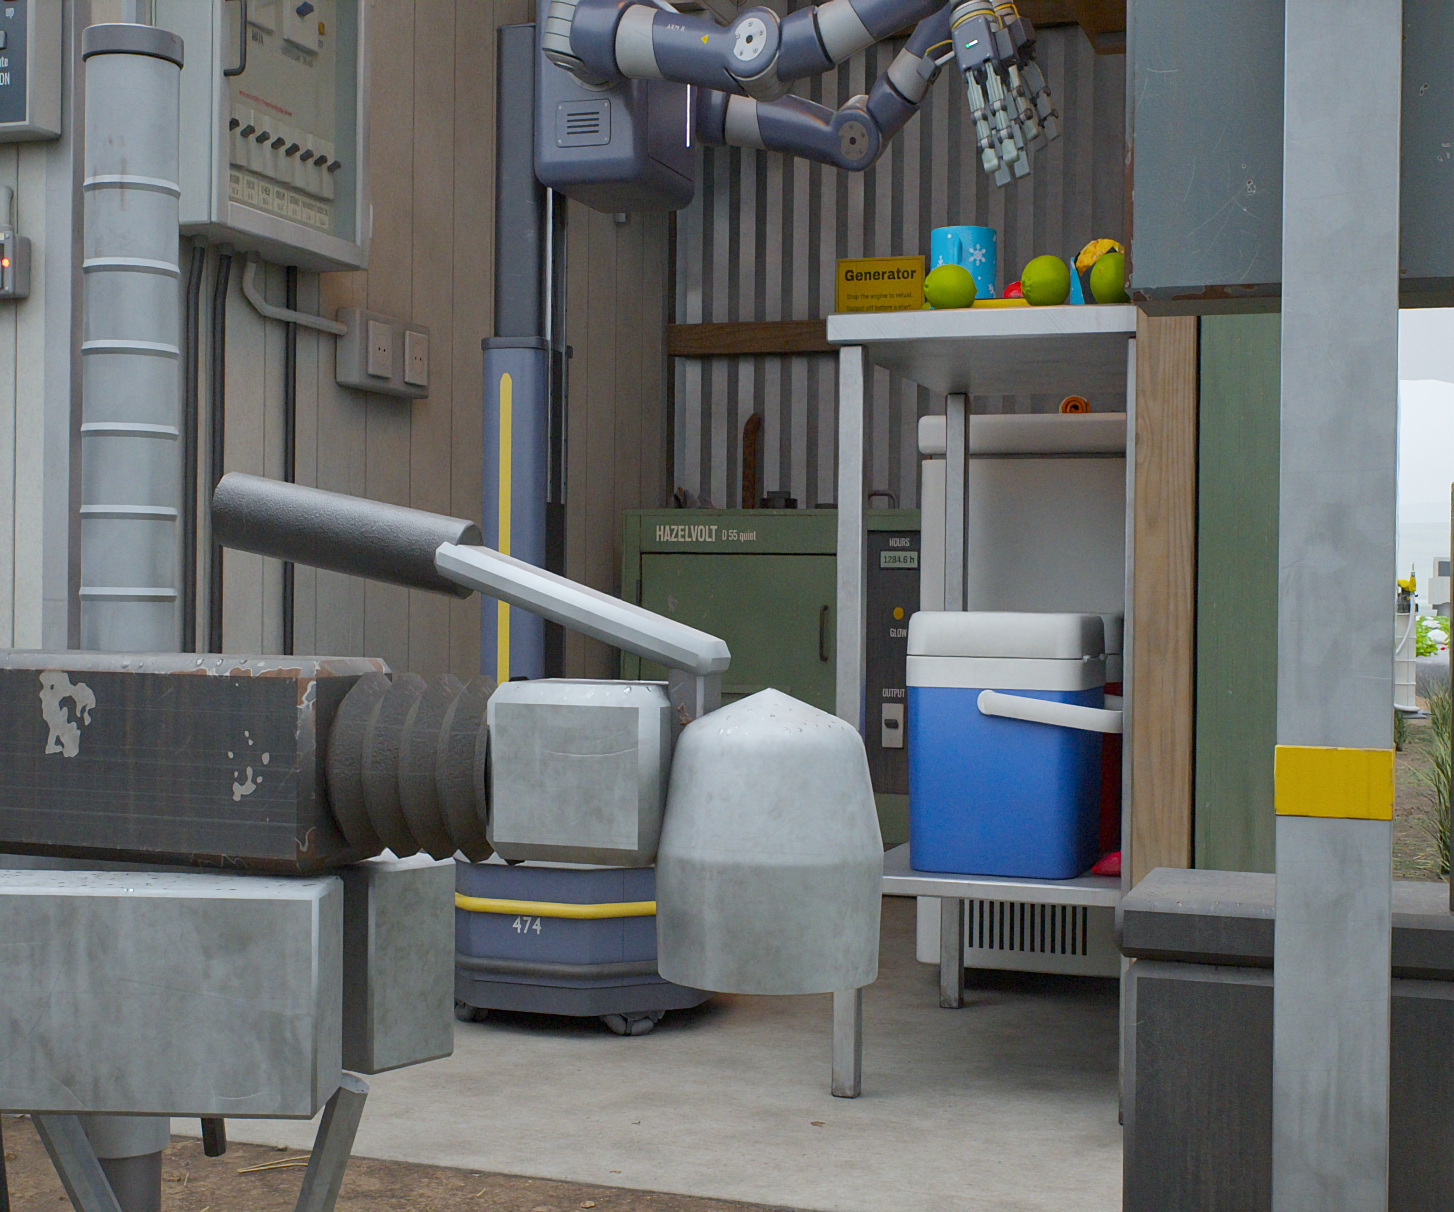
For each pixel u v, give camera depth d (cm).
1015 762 279.9
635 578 499.8
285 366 371.7
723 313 557.9
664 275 555.2
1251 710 329.8
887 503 543.1
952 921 345.6
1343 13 110.5
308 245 353.6
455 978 328.4
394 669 412.4
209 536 349.1
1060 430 352.5
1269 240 117.6
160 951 76.0
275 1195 235.5
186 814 80.4
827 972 72.7
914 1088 288.9
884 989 362.4
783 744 72.8
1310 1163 111.1
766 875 72.0
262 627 365.3
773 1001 350.0
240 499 82.4
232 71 327.5
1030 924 354.2
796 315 550.3
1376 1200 110.0
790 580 486.5
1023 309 272.6
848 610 282.2
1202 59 118.8
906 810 477.4
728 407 557.6
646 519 498.8
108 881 78.1
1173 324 257.8
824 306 547.8
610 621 76.7
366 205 372.8
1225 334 279.5
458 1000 330.1
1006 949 355.7
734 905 72.2
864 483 282.9
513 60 336.3
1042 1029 330.3
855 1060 282.2
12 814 83.1
